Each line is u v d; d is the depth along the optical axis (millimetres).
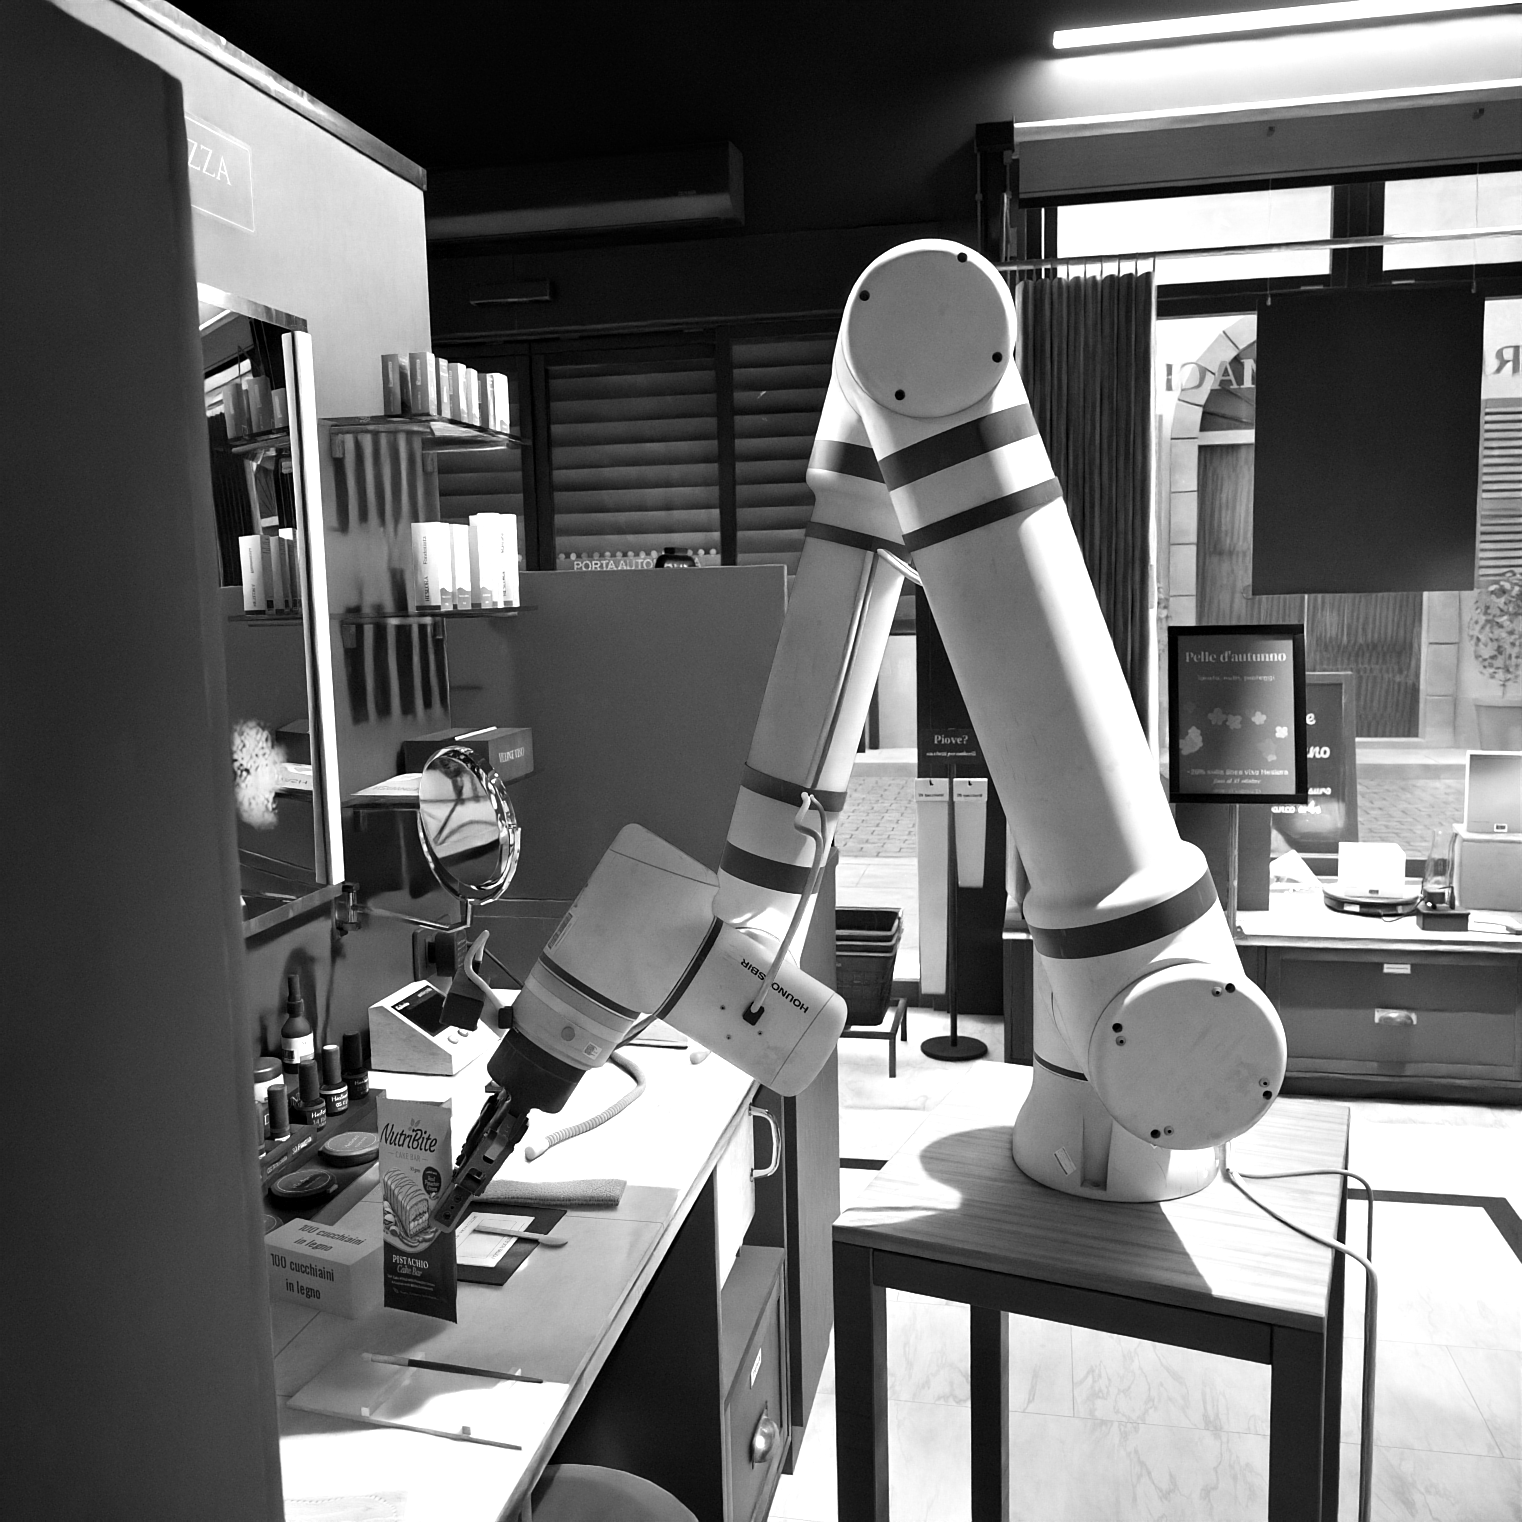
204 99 1500
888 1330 2618
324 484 1750
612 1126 1584
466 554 1854
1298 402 3998
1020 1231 1255
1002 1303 1218
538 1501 1382
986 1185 1351
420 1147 1167
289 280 1669
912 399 1068
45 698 477
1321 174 4069
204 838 568
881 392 1070
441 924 1653
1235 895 3579
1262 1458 2215
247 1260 598
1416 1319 2611
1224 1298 1133
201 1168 566
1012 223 4165
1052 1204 1307
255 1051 1599
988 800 4394
